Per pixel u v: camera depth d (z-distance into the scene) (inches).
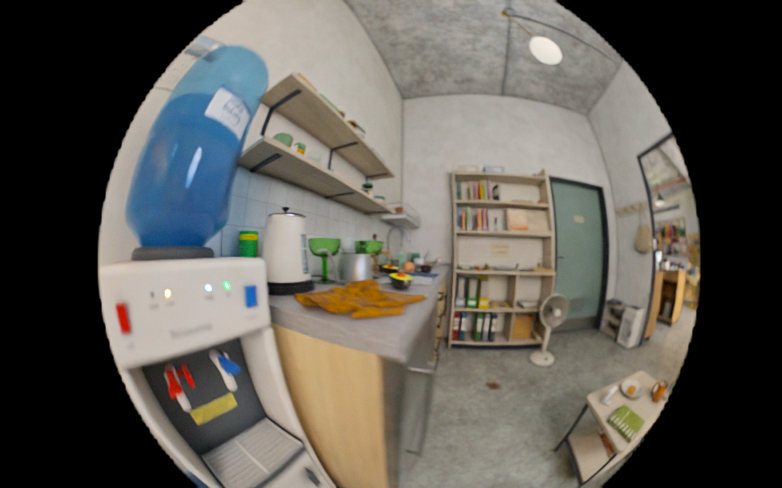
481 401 39.40
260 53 10.31
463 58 49.51
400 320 11.88
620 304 47.12
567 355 49.86
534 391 37.40
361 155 40.78
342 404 11.32
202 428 3.85
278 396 9.79
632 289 39.88
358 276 23.86
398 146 83.64
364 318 12.05
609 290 56.83
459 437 27.93
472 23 25.68
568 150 61.47
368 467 11.34
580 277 68.18
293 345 12.38
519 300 72.98
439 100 81.48
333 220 39.90
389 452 11.45
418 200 87.86
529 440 20.84
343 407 11.32
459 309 71.98
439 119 82.44
